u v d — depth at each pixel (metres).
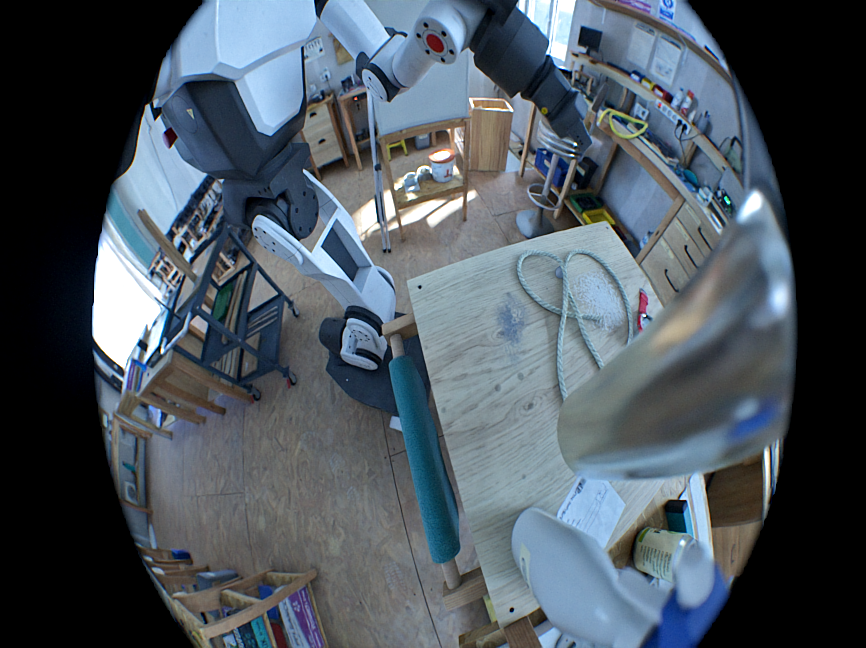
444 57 0.172
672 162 0.575
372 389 0.965
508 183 1.908
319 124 1.730
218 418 1.036
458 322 0.304
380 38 0.249
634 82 0.693
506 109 1.647
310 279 1.510
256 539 0.737
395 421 0.886
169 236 1.040
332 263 0.419
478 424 0.246
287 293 1.473
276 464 0.946
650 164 0.681
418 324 0.305
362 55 0.260
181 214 0.958
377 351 0.833
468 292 0.324
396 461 0.979
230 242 2.001
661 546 0.136
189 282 0.552
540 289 0.322
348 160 2.392
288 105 0.198
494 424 0.245
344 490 0.914
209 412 1.049
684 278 0.658
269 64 0.130
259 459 0.948
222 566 0.580
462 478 0.222
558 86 0.161
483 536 0.193
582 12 0.763
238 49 0.074
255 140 0.174
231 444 0.967
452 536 0.252
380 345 0.657
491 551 0.185
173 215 1.313
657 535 0.156
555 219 1.671
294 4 0.100
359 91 1.519
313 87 1.584
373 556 0.782
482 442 0.237
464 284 0.331
